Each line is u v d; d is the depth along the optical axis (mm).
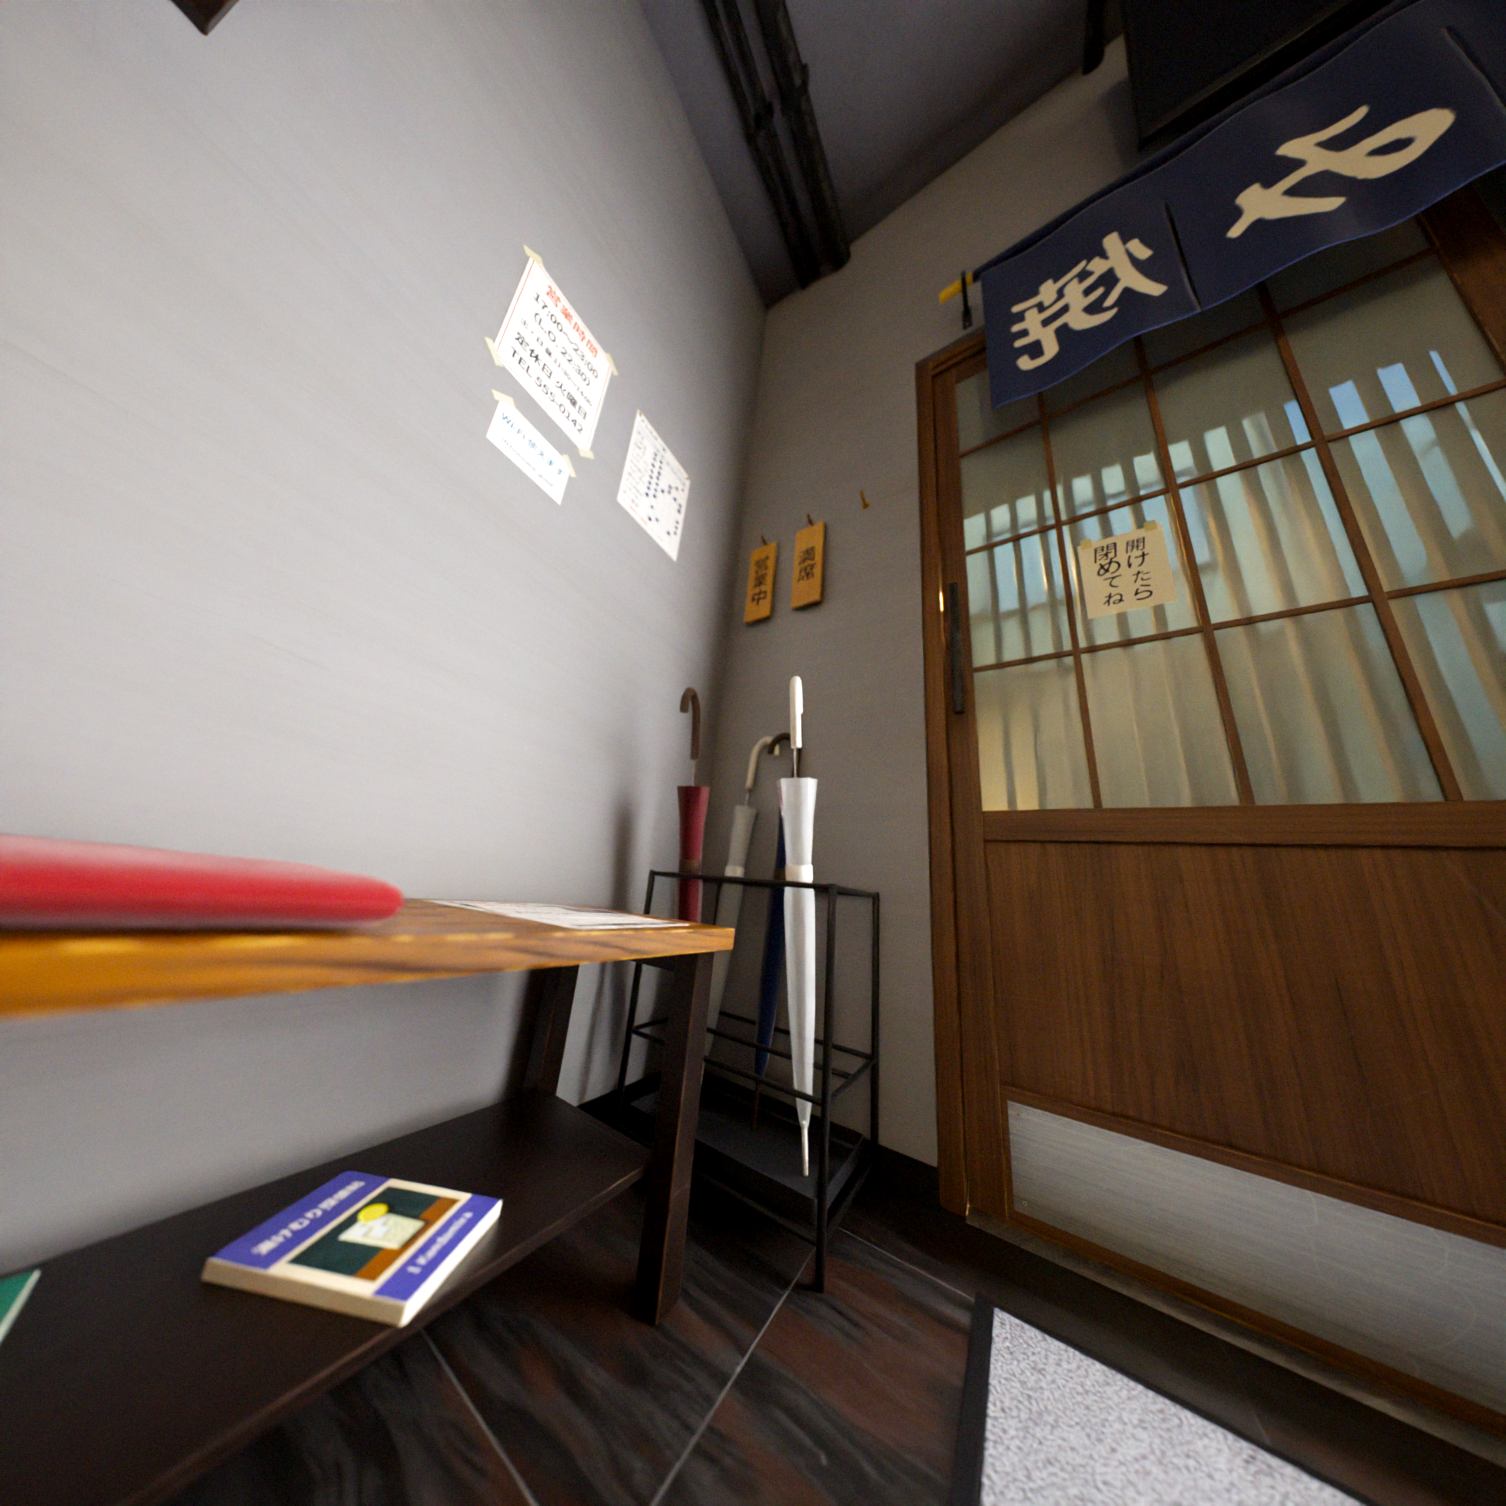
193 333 465
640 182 1135
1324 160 753
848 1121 798
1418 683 597
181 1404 254
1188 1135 604
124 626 415
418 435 644
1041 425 1011
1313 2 827
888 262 1435
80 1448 232
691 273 1314
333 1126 514
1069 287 958
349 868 543
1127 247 897
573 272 920
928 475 1123
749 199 1503
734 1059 952
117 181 430
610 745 915
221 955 224
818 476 1330
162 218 453
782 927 899
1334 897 593
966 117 1307
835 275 1582
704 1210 644
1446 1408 453
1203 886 664
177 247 460
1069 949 730
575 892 817
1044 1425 404
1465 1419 453
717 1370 431
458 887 647
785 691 1164
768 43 1175
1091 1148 643
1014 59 1212
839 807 983
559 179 906
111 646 408
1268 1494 370
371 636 579
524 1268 520
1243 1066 595
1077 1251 632
